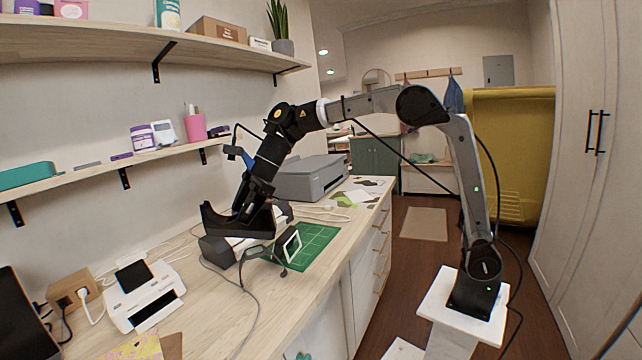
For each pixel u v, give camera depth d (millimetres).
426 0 1985
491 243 257
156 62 619
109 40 380
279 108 395
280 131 401
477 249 271
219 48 680
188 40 549
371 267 906
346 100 330
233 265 542
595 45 456
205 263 555
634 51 295
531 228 1341
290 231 563
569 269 661
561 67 721
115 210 545
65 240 398
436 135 2649
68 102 397
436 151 2711
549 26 1244
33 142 323
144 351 261
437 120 254
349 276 664
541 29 1405
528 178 1262
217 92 904
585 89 577
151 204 663
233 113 1000
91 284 372
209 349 287
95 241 479
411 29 2356
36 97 316
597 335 389
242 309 385
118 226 551
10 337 143
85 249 448
